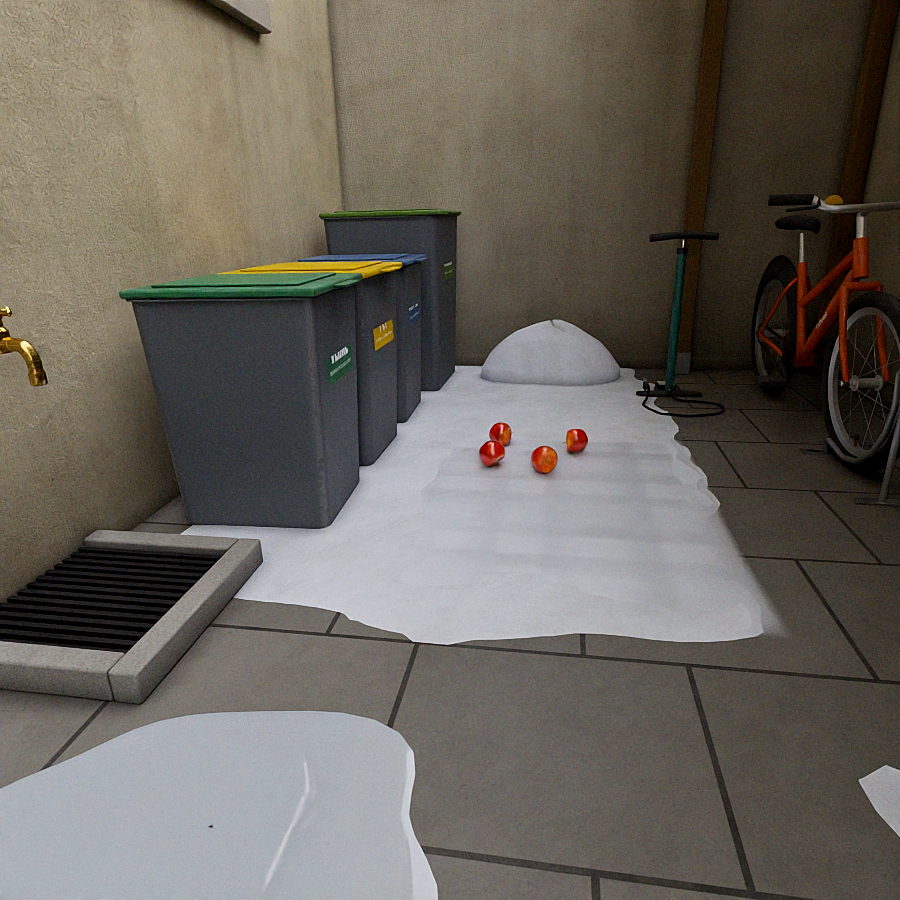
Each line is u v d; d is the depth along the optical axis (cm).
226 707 97.7
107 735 92.9
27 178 121.8
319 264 190.4
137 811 80.5
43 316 126.7
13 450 120.7
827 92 253.6
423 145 284.8
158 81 160.2
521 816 78.7
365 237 252.3
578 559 136.8
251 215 210.7
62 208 130.6
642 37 257.3
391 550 141.8
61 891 71.1
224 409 143.4
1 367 117.5
